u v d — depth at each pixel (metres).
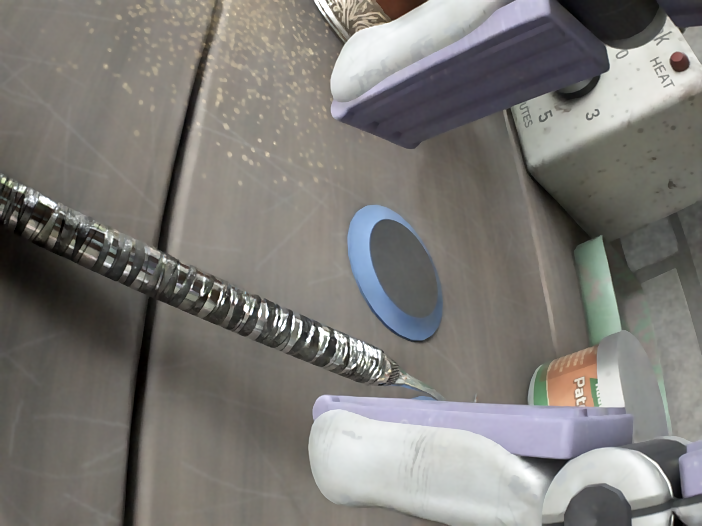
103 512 0.095
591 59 0.063
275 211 0.164
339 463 0.066
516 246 0.290
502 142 0.337
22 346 0.096
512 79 0.068
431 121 0.082
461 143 0.287
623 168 0.340
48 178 0.112
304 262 0.165
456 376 0.202
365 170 0.208
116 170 0.127
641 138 0.317
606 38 0.063
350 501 0.066
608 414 0.055
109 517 0.095
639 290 0.398
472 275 0.240
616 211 0.378
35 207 0.096
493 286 0.252
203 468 0.116
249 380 0.135
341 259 0.178
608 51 0.331
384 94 0.075
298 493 0.132
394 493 0.061
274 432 0.134
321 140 0.195
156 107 0.143
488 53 0.063
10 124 0.108
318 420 0.071
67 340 0.104
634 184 0.353
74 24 0.130
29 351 0.096
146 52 0.147
